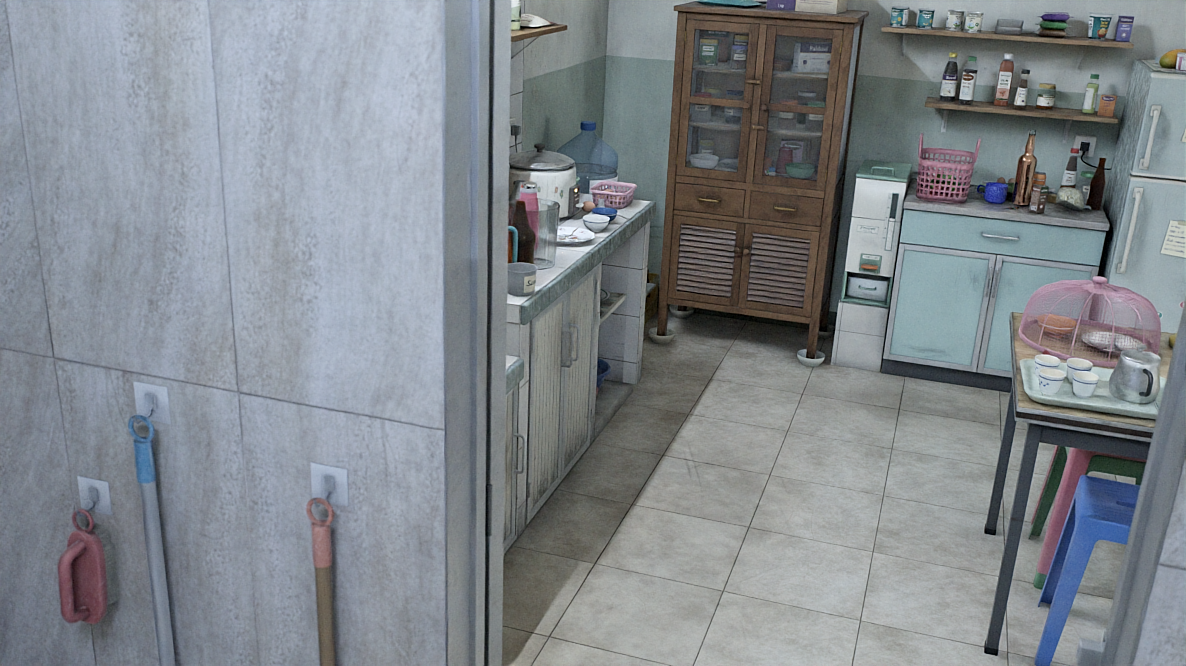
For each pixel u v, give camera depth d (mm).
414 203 1310
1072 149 4763
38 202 1488
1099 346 3181
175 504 1587
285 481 1509
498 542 1621
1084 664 1314
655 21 5245
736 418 4459
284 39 1295
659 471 3998
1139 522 1232
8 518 1707
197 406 1515
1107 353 3164
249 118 1344
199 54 1337
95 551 1614
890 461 4153
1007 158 4949
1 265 1545
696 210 4973
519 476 3351
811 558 3486
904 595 3312
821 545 3563
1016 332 3301
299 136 1330
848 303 4940
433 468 1424
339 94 1295
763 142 4781
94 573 1624
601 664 2944
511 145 4367
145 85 1375
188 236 1429
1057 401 2776
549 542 3511
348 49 1273
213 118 1360
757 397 4668
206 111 1360
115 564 1654
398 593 1510
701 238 5014
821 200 4783
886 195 4754
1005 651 3073
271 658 1626
